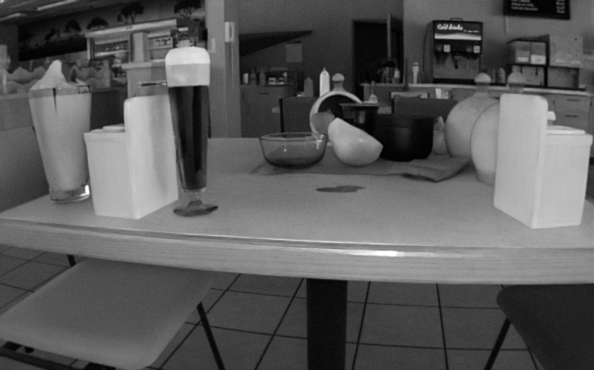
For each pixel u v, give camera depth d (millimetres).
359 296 1844
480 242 371
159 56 7426
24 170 958
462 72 5069
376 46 13833
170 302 887
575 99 4560
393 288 1906
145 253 408
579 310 781
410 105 2063
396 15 7955
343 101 1042
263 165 746
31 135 995
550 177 387
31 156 988
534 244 358
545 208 394
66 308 836
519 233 388
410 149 730
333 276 378
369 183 605
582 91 4835
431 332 1533
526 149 400
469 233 395
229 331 1578
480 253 351
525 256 343
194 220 451
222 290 1916
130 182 445
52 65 494
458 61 5049
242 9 8557
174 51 430
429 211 468
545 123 374
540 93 4649
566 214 397
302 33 8326
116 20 9202
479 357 1352
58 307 837
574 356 632
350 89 8477
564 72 4898
